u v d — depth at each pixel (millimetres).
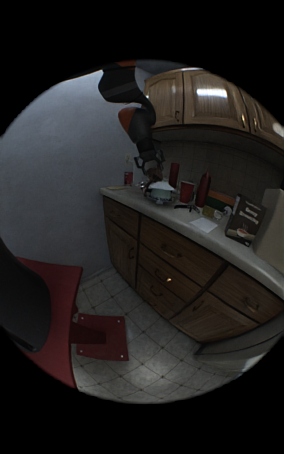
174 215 359
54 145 322
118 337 552
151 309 824
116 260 945
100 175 664
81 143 440
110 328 611
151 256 513
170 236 385
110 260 1151
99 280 1028
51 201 492
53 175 427
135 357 411
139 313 781
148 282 635
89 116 338
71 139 377
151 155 394
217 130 289
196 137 512
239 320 209
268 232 156
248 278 193
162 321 721
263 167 298
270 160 203
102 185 716
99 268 1078
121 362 351
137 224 513
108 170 686
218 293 285
